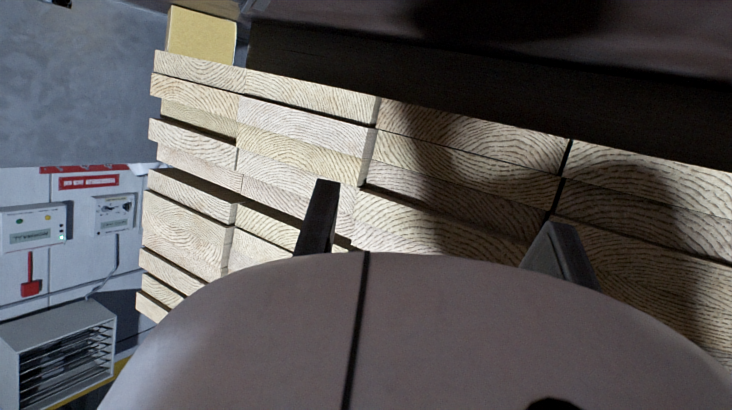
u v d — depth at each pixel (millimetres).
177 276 422
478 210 268
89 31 688
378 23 400
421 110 276
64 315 2044
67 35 662
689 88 369
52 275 2076
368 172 305
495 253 254
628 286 228
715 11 190
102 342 2214
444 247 270
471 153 266
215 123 386
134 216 2375
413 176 287
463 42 400
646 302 225
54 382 2090
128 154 814
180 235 417
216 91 360
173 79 386
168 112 418
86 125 729
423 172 281
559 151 238
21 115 643
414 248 286
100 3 689
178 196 415
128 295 2506
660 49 272
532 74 431
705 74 313
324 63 555
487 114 459
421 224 276
